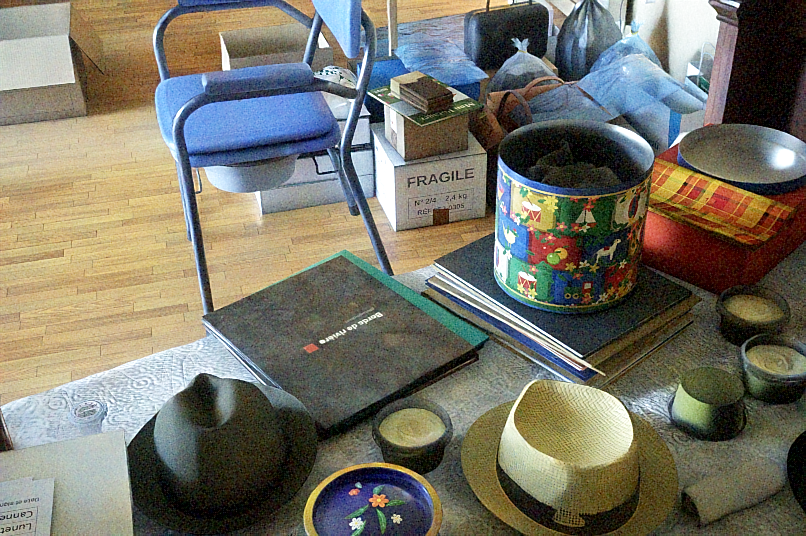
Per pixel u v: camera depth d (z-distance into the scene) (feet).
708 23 10.401
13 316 8.175
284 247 8.970
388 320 4.695
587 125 4.723
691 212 4.956
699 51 10.659
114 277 8.624
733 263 4.815
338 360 4.450
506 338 4.631
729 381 4.141
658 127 9.282
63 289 8.488
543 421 3.874
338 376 4.356
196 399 3.927
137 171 10.277
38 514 3.491
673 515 3.767
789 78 6.077
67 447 3.795
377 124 9.498
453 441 4.131
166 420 3.771
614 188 4.171
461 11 14.167
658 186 5.170
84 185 10.047
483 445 4.079
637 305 4.557
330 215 9.431
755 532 3.692
